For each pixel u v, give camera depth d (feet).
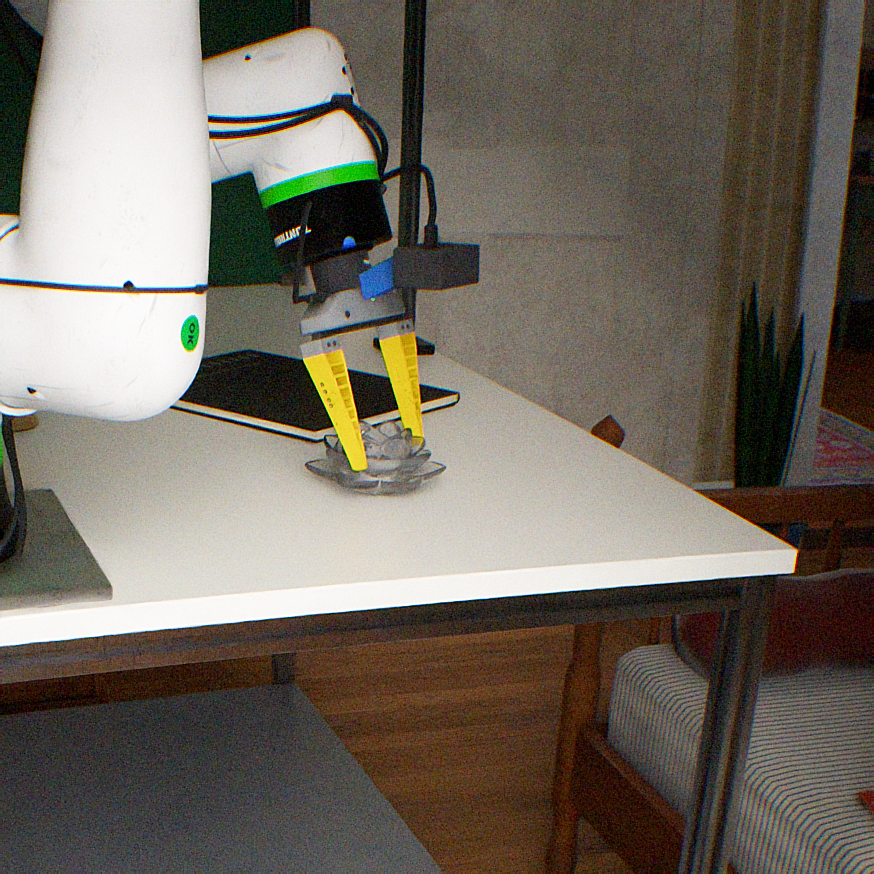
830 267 11.740
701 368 11.012
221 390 5.219
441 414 5.139
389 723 9.737
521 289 10.394
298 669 10.499
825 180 11.376
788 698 6.448
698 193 10.304
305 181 3.958
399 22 9.432
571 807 7.367
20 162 6.976
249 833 6.961
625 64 9.719
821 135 11.173
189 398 5.113
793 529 11.521
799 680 6.623
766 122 11.114
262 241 7.445
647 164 10.043
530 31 9.549
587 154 9.967
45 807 7.182
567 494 4.322
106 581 3.550
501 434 4.913
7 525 3.690
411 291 5.946
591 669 7.045
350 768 7.530
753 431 11.318
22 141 6.934
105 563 3.772
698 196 10.315
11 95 6.818
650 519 4.128
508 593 3.762
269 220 4.116
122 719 8.032
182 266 3.042
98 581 3.551
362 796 7.272
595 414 10.898
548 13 9.503
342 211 3.978
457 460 4.622
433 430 4.943
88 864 6.720
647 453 11.063
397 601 3.692
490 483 4.406
